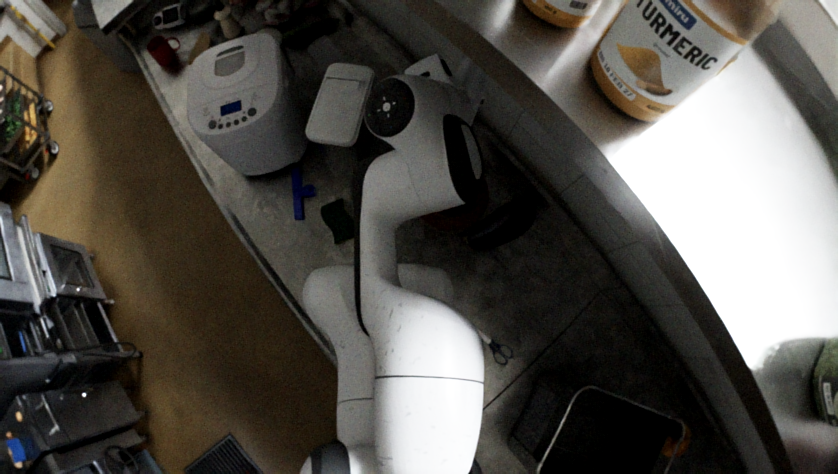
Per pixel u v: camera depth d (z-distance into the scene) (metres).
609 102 0.224
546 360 0.937
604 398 0.903
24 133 1.768
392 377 0.326
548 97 0.223
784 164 0.223
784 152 0.225
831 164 0.228
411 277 0.596
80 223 1.895
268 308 1.829
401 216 0.497
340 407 0.481
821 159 0.228
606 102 0.223
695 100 0.229
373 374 0.491
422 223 1.007
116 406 1.409
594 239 0.916
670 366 0.856
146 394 1.700
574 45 0.233
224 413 1.705
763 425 0.192
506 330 0.953
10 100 1.620
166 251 1.874
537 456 0.871
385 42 1.023
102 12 1.030
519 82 0.237
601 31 0.238
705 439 0.872
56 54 2.224
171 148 2.004
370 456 0.356
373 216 0.482
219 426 1.688
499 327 0.954
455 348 0.330
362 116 0.789
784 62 0.245
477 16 0.235
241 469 1.644
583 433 0.883
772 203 0.214
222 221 1.916
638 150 0.217
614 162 0.214
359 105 0.771
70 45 2.237
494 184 1.033
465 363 0.328
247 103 0.749
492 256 0.992
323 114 0.764
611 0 0.247
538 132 0.821
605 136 0.218
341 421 0.466
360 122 0.786
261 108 0.751
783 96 0.241
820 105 0.226
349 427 0.450
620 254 0.849
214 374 1.747
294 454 1.675
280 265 0.976
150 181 1.959
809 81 0.225
